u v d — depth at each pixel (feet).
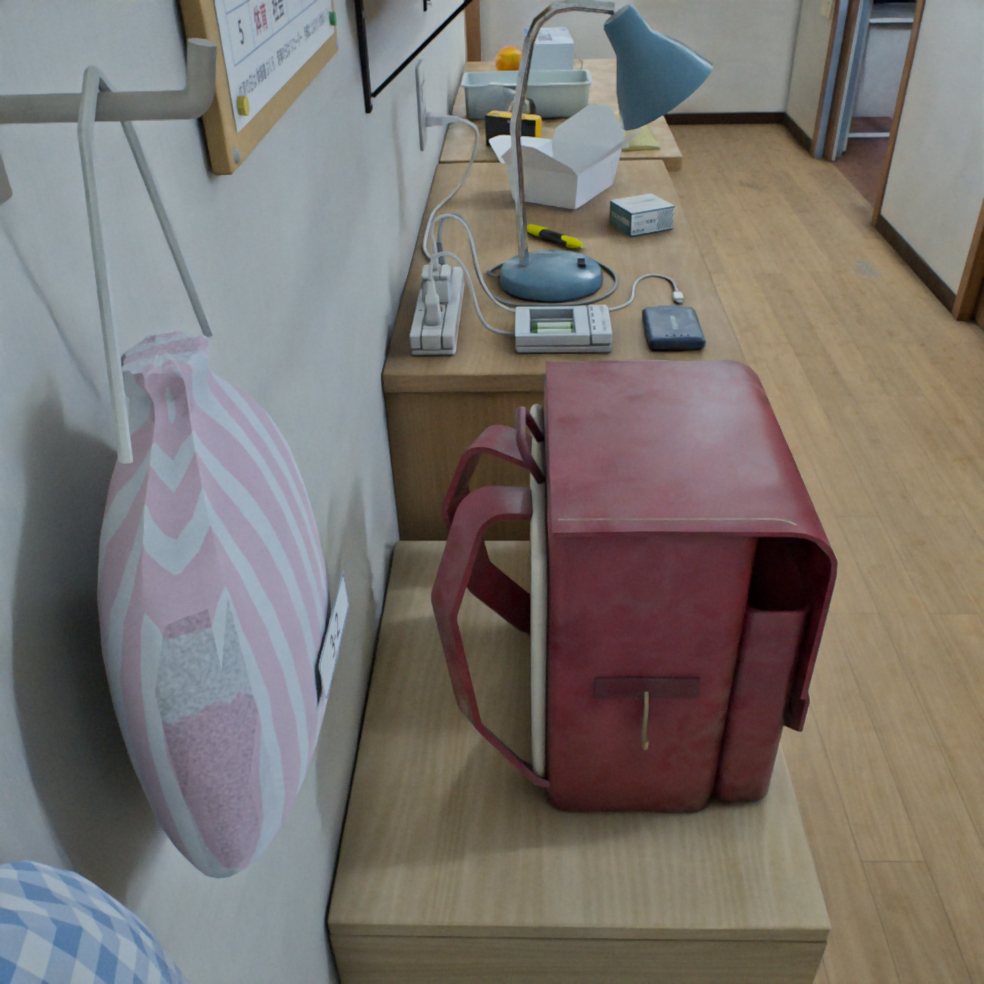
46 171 1.109
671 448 2.491
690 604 2.339
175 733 1.073
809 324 10.703
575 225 4.958
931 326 10.586
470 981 2.751
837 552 7.354
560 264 4.270
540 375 3.626
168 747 1.079
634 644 2.425
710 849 2.742
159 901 1.441
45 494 1.106
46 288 1.109
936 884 5.037
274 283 2.117
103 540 1.046
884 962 4.698
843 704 6.087
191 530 1.034
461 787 2.944
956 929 4.827
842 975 4.651
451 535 2.565
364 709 3.263
